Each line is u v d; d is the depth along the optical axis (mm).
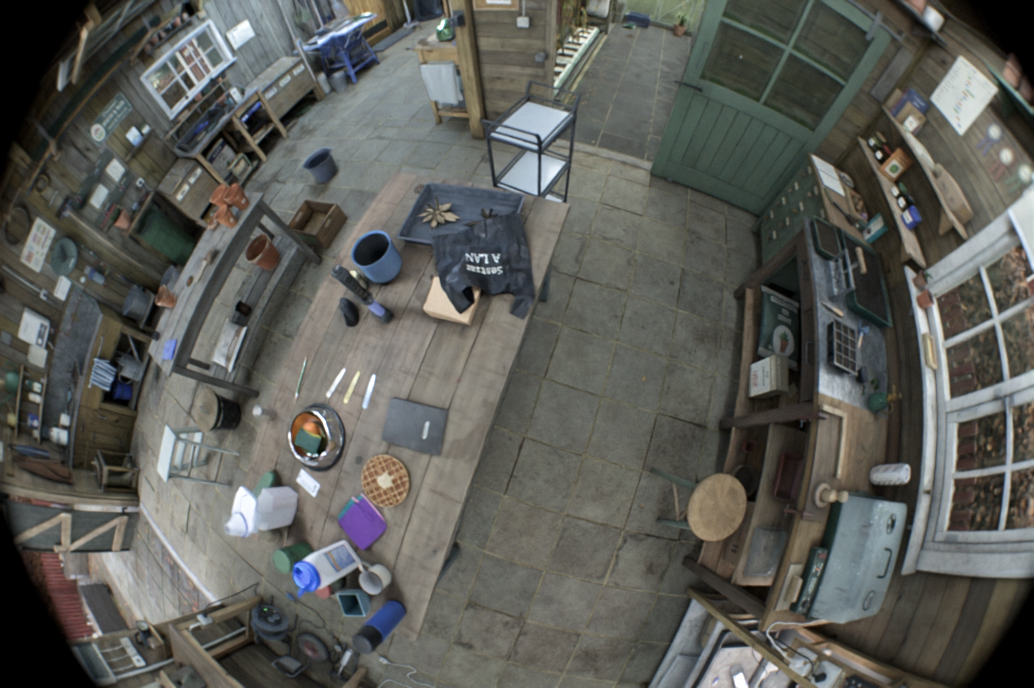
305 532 848
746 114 1536
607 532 1561
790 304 1740
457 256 1127
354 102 2948
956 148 410
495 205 1272
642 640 1311
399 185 1334
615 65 3116
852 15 519
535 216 1253
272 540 777
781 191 1774
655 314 1978
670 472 1661
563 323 1960
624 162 2438
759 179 1955
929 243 723
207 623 712
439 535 874
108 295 1352
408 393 1023
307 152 2649
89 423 985
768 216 1946
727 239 2188
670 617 1356
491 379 1039
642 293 2025
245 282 2113
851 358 937
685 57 3387
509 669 1260
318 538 845
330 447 911
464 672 1242
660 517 1577
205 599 1172
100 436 1116
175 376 1823
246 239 1408
